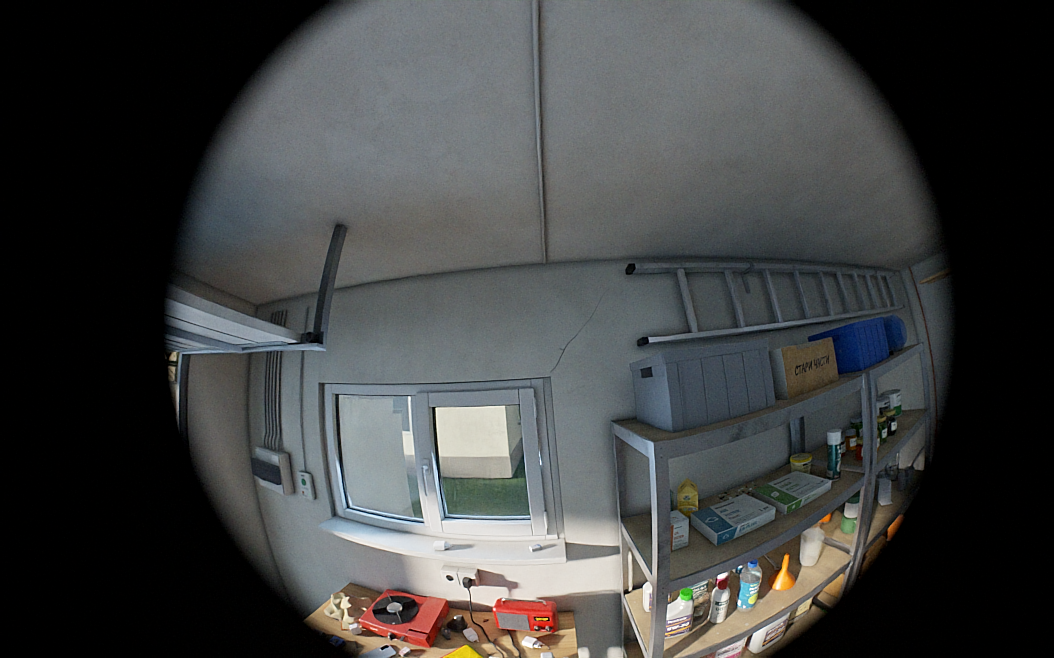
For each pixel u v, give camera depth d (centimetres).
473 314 109.2
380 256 91.3
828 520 69.0
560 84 39.1
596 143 54.9
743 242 104.0
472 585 74.4
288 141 32.4
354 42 20.5
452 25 24.0
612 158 59.9
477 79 35.7
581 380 103.6
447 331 107.0
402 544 74.7
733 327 111.0
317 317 59.0
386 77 29.8
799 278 113.9
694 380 65.7
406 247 89.0
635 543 67.4
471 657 43.6
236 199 37.3
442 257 100.6
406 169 54.2
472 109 42.3
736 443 97.3
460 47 28.5
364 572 73.5
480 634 57.7
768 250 111.2
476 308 109.9
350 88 28.7
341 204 58.8
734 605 50.1
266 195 42.7
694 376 66.0
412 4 18.2
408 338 105.7
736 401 64.5
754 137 47.8
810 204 70.7
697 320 111.3
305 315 104.8
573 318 109.9
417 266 104.6
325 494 83.5
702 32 25.3
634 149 56.8
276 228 56.6
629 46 30.6
